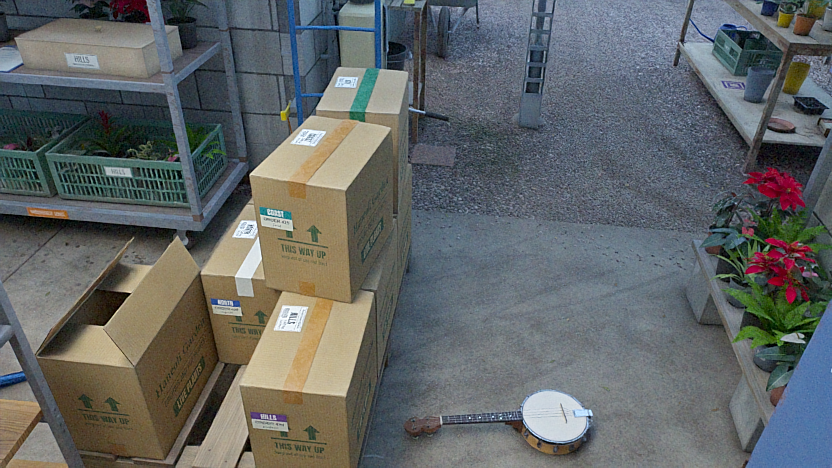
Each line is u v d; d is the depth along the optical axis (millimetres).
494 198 3203
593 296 2561
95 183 2696
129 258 2687
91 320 1756
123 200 2657
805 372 1465
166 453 1728
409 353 2261
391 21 4899
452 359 2243
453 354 2263
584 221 3047
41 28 2404
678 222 3063
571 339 2346
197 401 1899
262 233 1674
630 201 3215
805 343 1753
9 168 2629
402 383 2141
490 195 3230
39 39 2294
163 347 1658
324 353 1576
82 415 1650
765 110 3289
